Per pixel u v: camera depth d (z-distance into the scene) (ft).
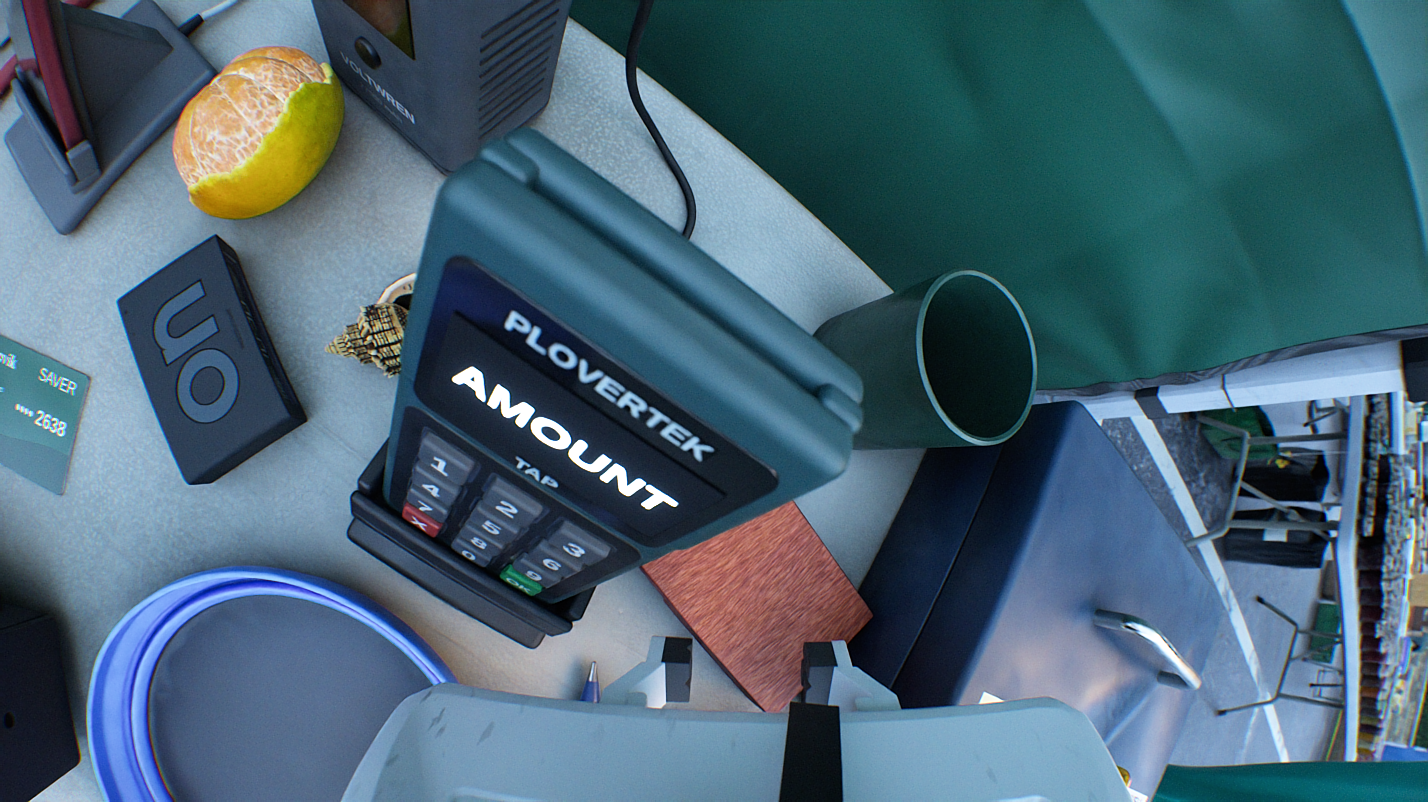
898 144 1.269
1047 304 1.427
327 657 0.616
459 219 0.236
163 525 0.550
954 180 1.270
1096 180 1.012
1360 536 3.050
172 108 0.538
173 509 0.558
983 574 0.717
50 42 0.289
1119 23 0.711
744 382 0.274
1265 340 1.012
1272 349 1.019
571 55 0.811
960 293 0.781
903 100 1.151
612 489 0.367
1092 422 0.763
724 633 0.750
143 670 0.488
